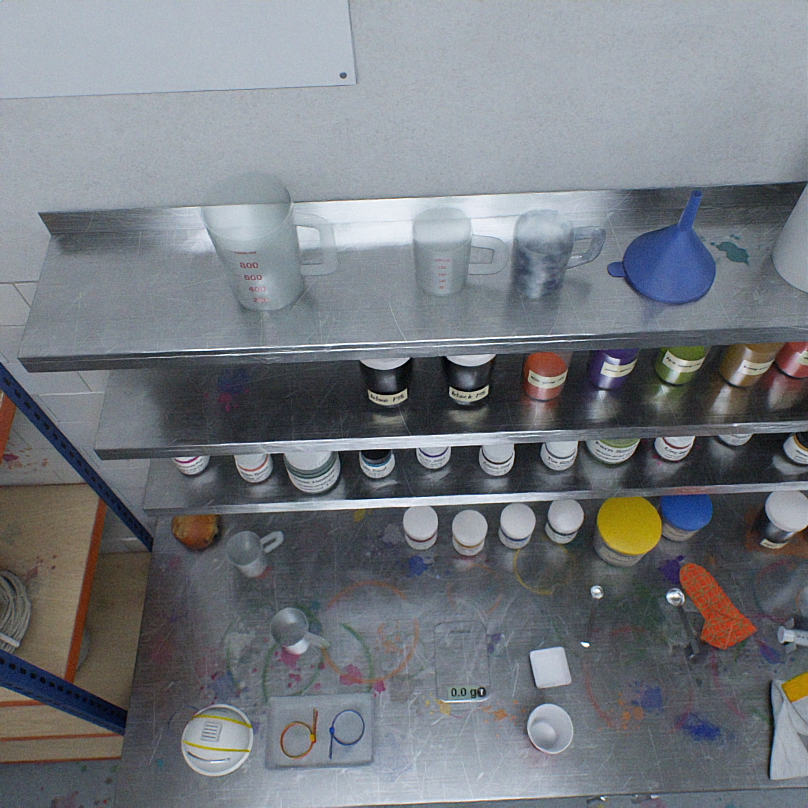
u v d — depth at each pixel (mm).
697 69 847
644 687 1465
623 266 965
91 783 2209
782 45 826
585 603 1550
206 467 1346
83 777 2218
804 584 1562
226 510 1324
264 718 1449
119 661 1875
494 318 931
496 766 1399
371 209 997
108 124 881
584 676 1477
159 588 1583
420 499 1314
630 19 793
